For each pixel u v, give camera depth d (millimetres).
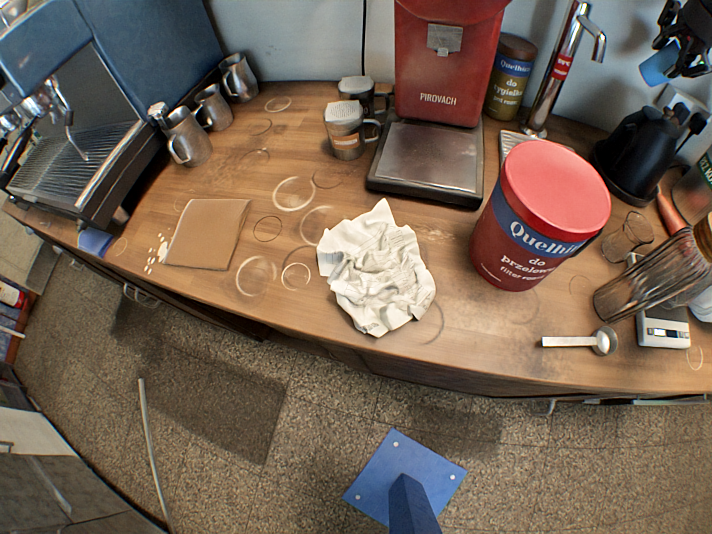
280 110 620
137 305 1394
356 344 366
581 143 516
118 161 419
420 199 465
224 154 563
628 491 745
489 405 1065
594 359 321
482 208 449
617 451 860
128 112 441
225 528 856
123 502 775
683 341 285
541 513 802
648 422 884
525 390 556
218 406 1132
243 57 598
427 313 378
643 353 310
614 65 400
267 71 677
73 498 571
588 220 238
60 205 398
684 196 391
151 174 567
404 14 324
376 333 348
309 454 1027
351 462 1004
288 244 444
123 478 930
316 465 1004
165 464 990
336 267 391
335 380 1170
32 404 1069
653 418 885
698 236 174
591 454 885
